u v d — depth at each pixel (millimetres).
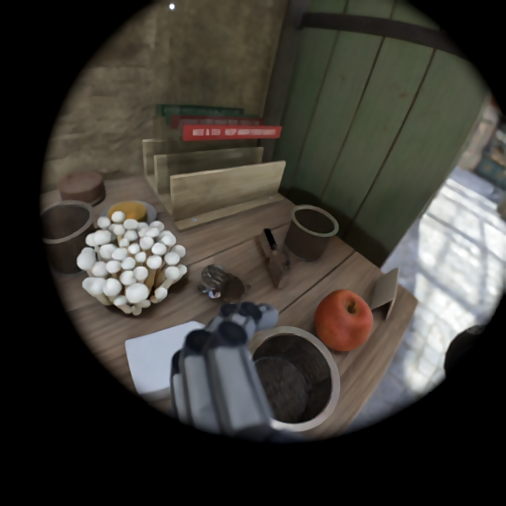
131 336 183
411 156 366
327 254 357
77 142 311
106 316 190
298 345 183
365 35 366
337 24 395
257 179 406
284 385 181
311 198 558
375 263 465
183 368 77
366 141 420
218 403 53
